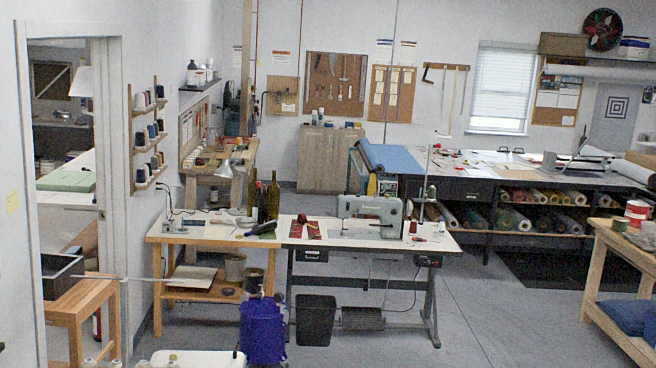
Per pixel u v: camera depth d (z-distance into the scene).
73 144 7.604
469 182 5.423
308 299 4.087
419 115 7.707
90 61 6.639
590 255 6.150
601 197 5.519
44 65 7.089
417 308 4.667
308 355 3.883
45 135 7.557
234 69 7.439
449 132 7.739
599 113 7.772
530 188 5.743
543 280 5.390
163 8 4.082
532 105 7.740
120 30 3.091
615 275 5.635
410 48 7.468
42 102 7.169
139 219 3.749
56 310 2.699
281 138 7.707
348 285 4.347
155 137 3.721
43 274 2.999
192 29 5.227
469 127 7.879
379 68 7.508
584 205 5.586
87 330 3.994
